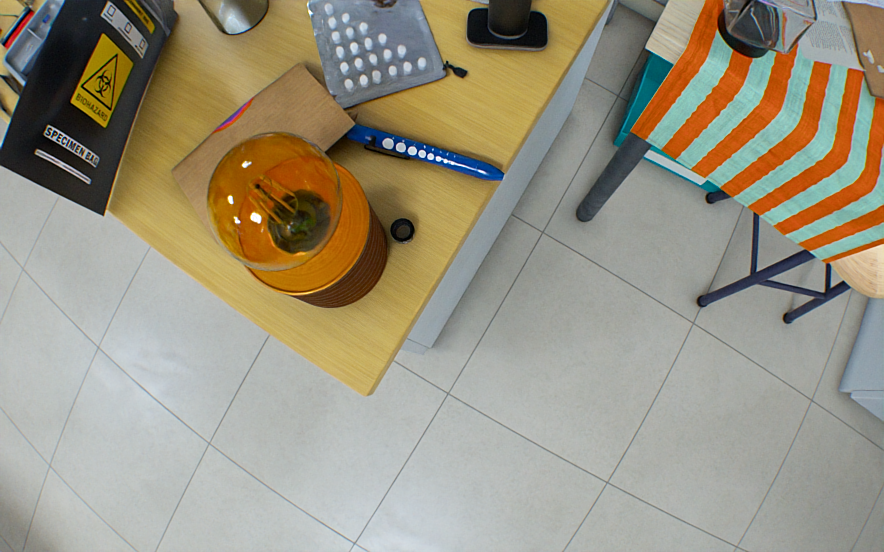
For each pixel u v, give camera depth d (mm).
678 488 1072
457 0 445
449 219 411
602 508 1071
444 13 443
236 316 1159
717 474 1073
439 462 1098
